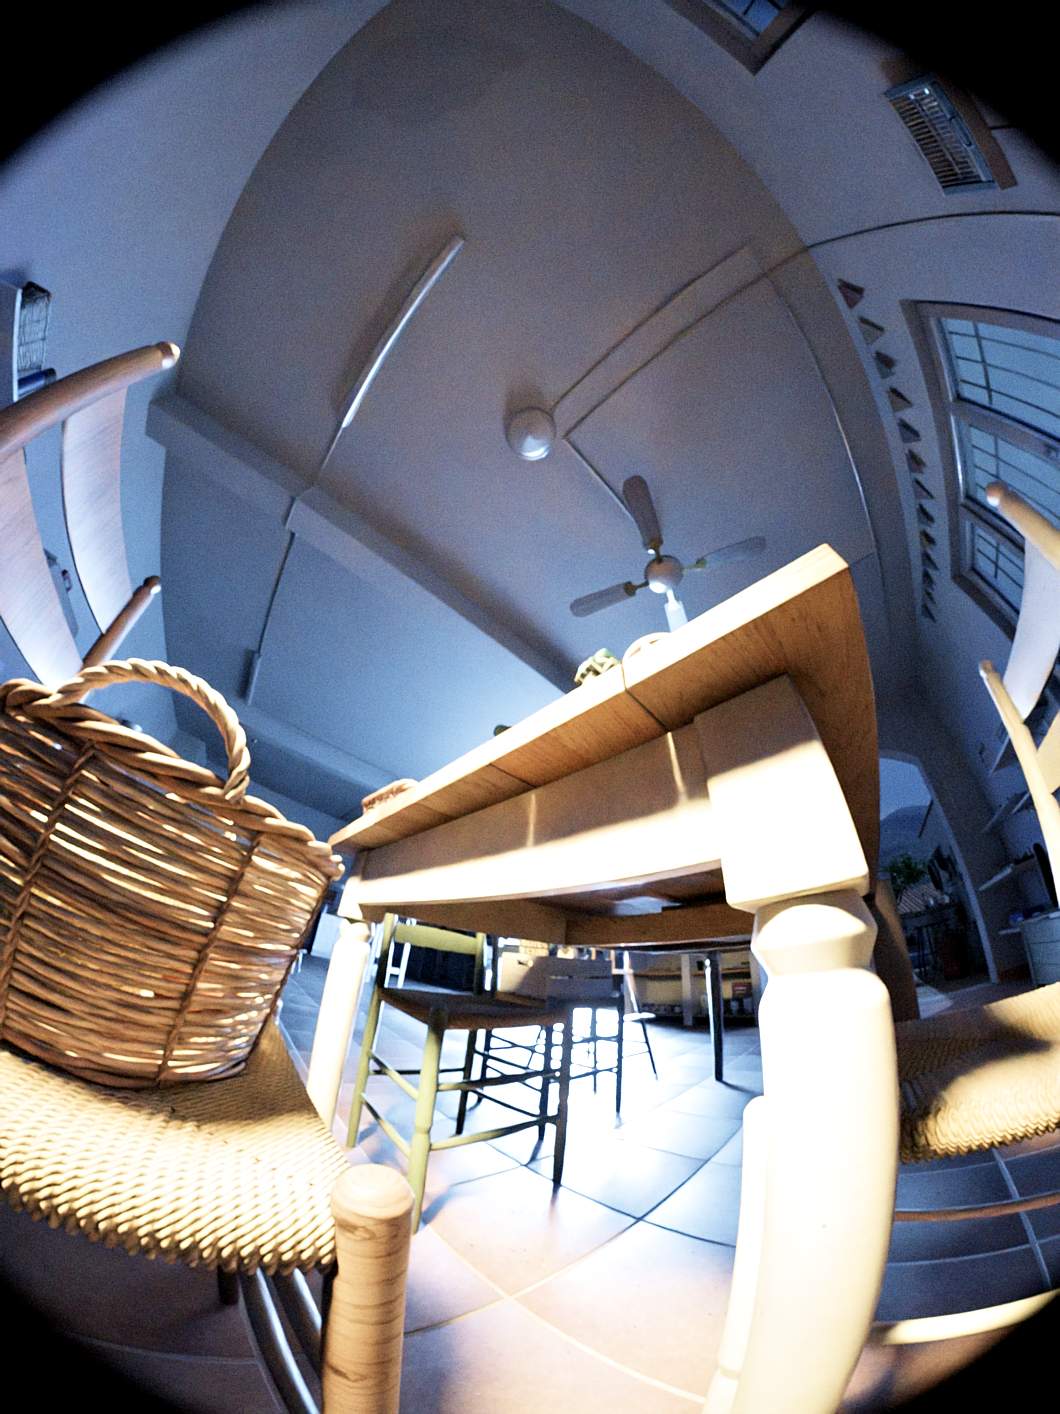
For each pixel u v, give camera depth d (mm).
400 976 4253
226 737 165
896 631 2360
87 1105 50
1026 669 254
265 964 177
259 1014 174
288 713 4229
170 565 2421
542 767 326
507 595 2658
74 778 103
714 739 224
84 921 90
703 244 837
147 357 142
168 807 136
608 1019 1421
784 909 150
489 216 835
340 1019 483
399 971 4287
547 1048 909
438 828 480
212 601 2780
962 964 1933
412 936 967
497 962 1313
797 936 136
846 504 1708
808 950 130
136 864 118
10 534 114
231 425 1581
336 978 521
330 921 6133
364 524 2194
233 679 3741
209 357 1206
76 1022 71
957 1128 66
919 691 2687
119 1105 63
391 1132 481
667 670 217
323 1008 491
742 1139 635
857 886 137
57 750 104
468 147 539
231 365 1281
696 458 1723
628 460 1797
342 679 3603
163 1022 106
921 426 977
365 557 2195
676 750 254
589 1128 819
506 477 1949
